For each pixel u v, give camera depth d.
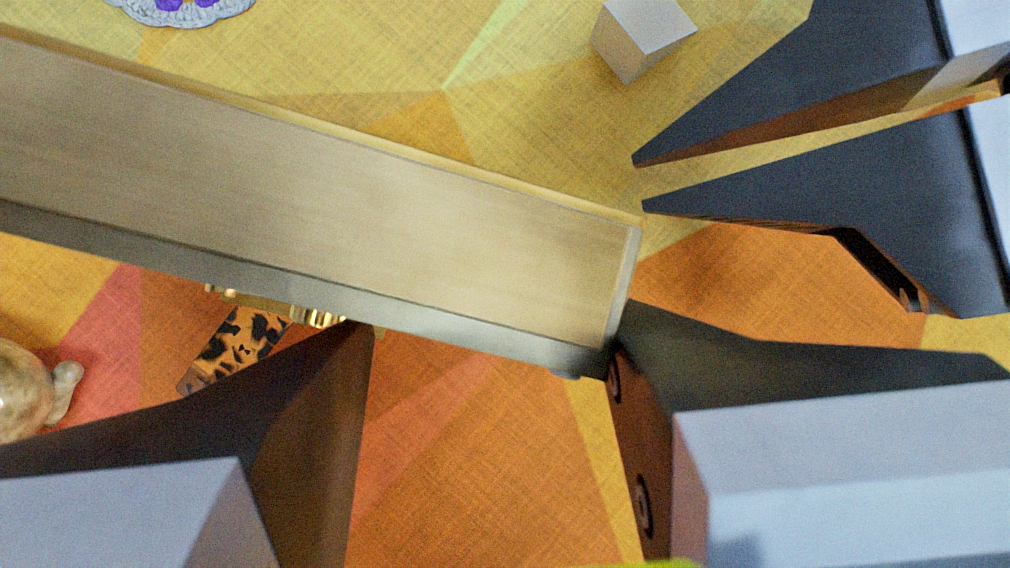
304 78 0.319
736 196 0.132
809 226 0.130
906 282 0.138
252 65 0.319
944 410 0.058
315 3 0.322
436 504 0.307
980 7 0.108
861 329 0.318
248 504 0.064
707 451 0.056
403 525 0.306
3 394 0.250
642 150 0.143
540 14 0.325
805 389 0.066
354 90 0.319
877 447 0.055
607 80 0.323
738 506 0.052
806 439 0.056
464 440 0.309
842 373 0.068
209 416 0.075
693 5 0.327
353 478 0.101
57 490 0.061
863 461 0.053
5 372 0.254
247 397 0.081
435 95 0.320
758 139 0.144
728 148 0.147
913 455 0.053
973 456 0.053
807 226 0.131
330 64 0.320
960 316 0.110
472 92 0.321
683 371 0.073
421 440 0.309
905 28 0.114
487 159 0.319
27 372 0.263
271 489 0.069
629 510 0.309
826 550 0.055
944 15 0.110
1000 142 0.107
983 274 0.109
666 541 0.071
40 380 0.268
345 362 0.103
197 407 0.079
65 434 0.075
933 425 0.056
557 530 0.307
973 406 0.058
